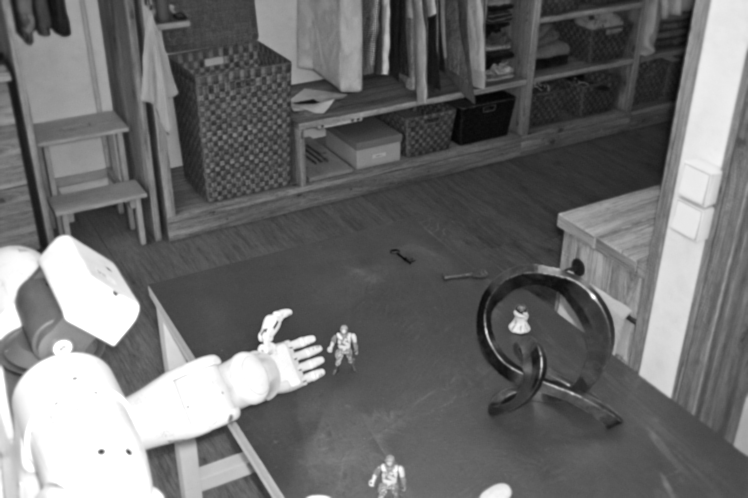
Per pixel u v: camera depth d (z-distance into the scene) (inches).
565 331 70.95
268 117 146.92
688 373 67.54
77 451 30.68
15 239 134.32
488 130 171.93
